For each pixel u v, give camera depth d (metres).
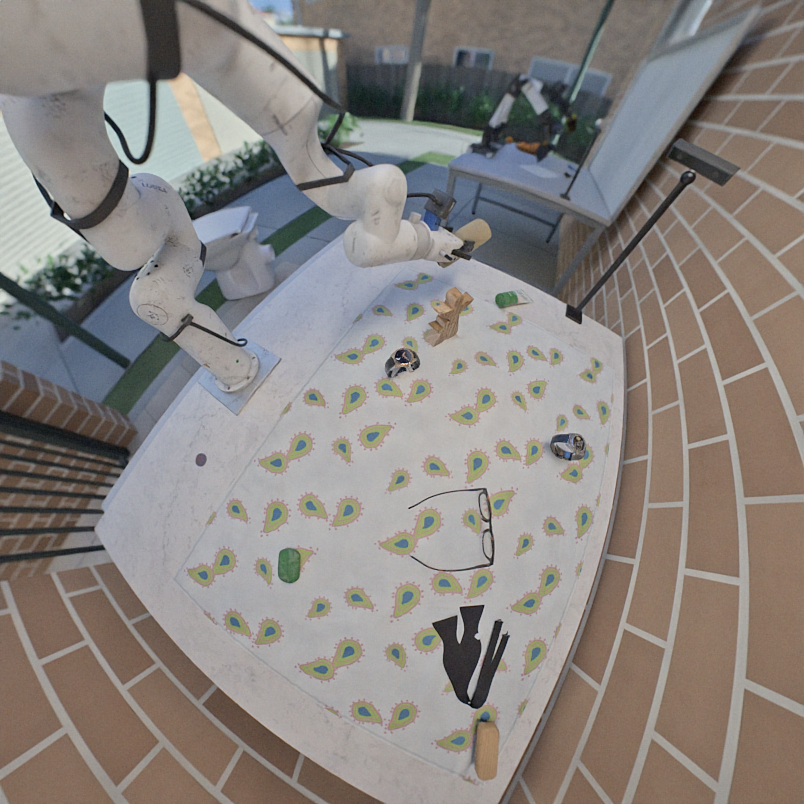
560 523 0.394
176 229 0.275
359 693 0.268
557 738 0.202
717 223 0.326
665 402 0.392
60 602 0.232
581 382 0.535
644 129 0.652
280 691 0.263
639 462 0.405
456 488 0.435
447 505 0.422
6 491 0.364
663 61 0.524
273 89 0.132
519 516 0.406
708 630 0.146
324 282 0.678
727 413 0.245
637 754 0.120
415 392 0.522
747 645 0.106
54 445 0.669
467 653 0.297
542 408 0.504
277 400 0.514
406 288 0.662
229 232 1.128
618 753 0.134
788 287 0.178
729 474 0.211
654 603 0.226
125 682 0.207
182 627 0.298
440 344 0.576
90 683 0.173
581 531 0.382
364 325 0.601
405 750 0.220
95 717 0.143
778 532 0.130
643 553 0.292
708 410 0.282
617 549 0.350
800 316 0.160
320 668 0.287
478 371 0.545
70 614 0.230
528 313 0.634
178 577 0.340
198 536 0.380
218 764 0.178
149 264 0.259
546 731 0.222
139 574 0.332
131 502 0.396
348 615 0.334
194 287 0.327
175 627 0.296
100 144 0.119
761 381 0.202
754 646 0.101
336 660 0.295
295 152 0.212
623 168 0.821
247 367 0.515
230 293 1.584
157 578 0.333
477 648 0.300
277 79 0.127
